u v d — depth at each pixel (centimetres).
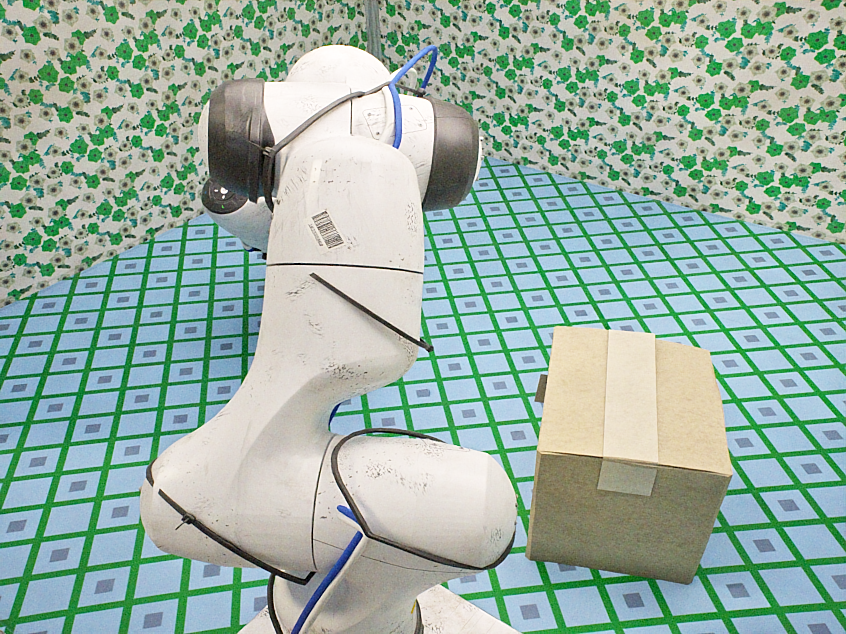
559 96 158.5
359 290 54.7
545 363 121.4
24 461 108.1
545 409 84.6
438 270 142.1
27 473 106.4
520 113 165.8
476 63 164.7
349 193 55.1
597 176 164.5
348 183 55.2
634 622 87.9
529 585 91.4
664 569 90.2
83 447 109.7
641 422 82.4
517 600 90.0
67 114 129.5
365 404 115.0
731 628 87.5
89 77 129.8
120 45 131.6
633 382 87.2
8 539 98.4
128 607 90.7
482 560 55.2
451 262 144.1
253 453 54.9
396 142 63.1
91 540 97.8
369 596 58.9
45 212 133.7
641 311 131.3
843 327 127.0
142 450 109.0
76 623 89.5
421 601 88.5
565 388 86.9
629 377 87.8
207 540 55.6
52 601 91.7
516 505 57.5
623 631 87.2
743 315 129.9
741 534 96.7
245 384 57.8
